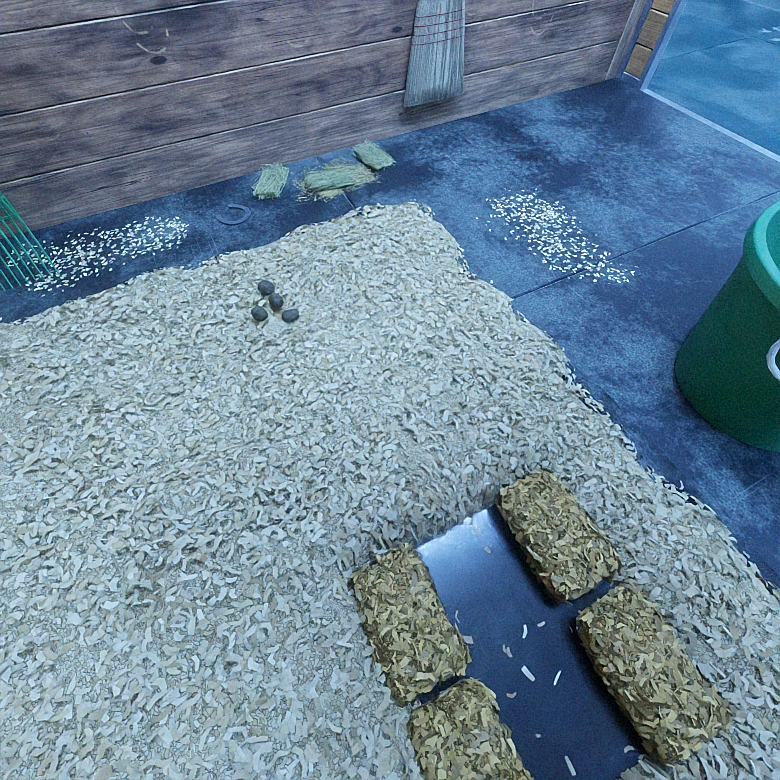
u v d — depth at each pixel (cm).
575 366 116.5
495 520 92.9
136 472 89.4
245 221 154.4
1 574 76.6
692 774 66.1
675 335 122.5
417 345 110.2
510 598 84.3
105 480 86.6
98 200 155.8
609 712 74.0
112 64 128.7
